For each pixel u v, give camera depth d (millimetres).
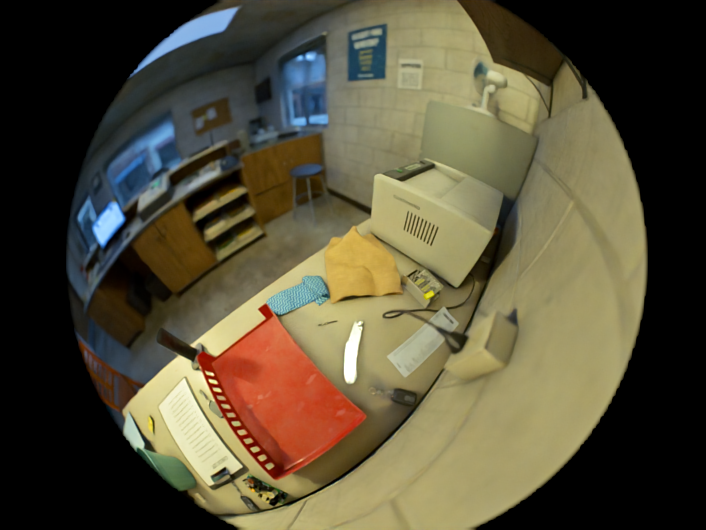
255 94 2112
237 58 1185
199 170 1357
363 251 596
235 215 1507
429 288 468
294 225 2007
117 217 528
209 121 1930
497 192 514
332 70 1177
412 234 525
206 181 1024
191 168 1264
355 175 1935
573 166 111
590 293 55
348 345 393
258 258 1659
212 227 1349
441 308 471
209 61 796
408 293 507
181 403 217
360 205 2165
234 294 1368
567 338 66
